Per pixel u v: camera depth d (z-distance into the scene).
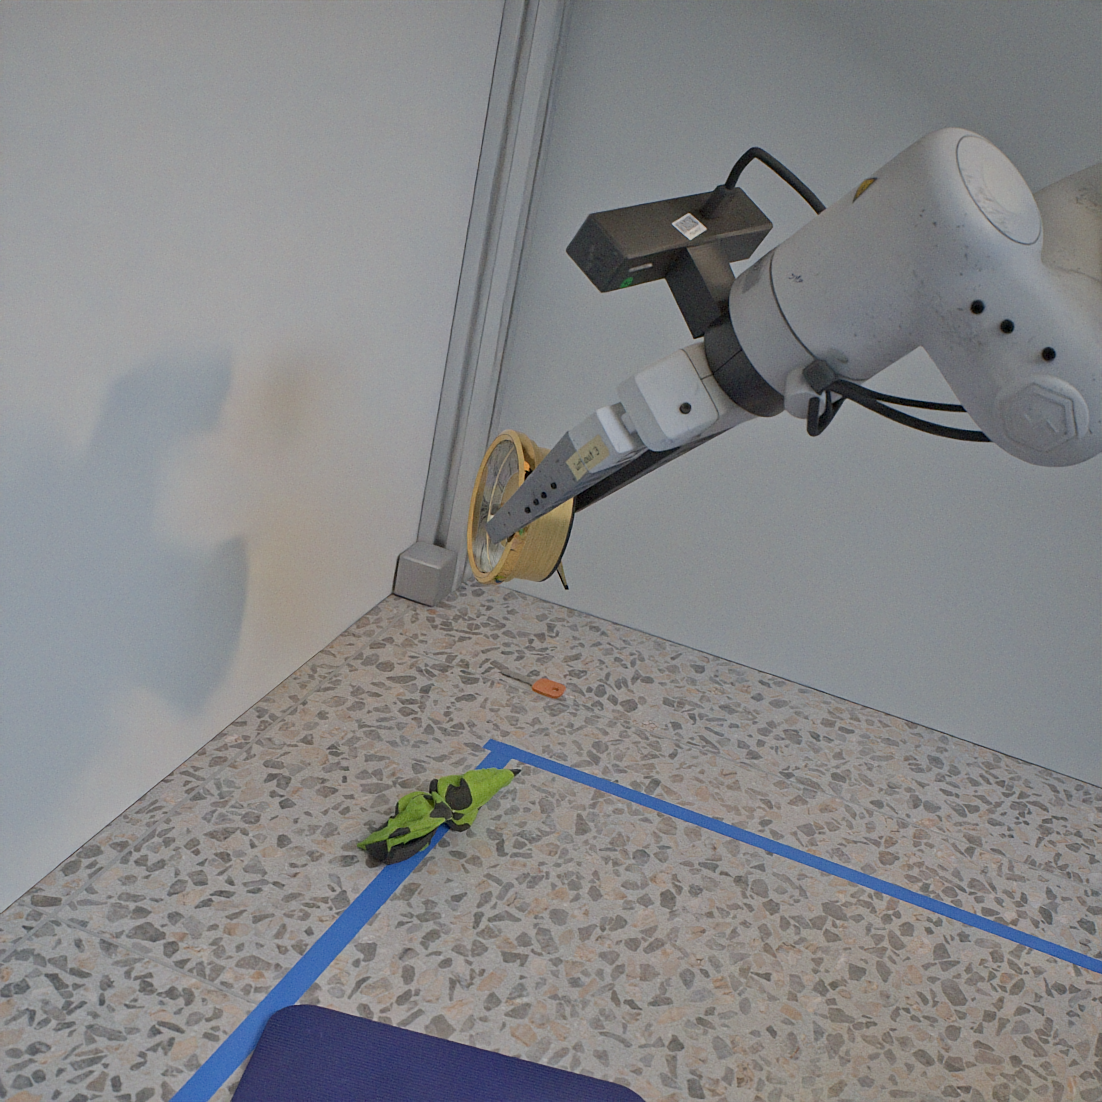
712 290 0.751
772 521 1.214
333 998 0.861
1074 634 1.145
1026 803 1.147
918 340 0.675
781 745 1.170
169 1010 0.835
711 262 0.756
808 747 1.174
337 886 0.948
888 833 1.083
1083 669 1.153
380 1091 0.798
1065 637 1.149
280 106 0.852
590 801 1.067
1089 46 0.964
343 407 1.080
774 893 1.002
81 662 0.872
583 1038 0.858
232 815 0.998
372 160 0.983
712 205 0.757
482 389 1.229
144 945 0.878
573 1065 0.839
